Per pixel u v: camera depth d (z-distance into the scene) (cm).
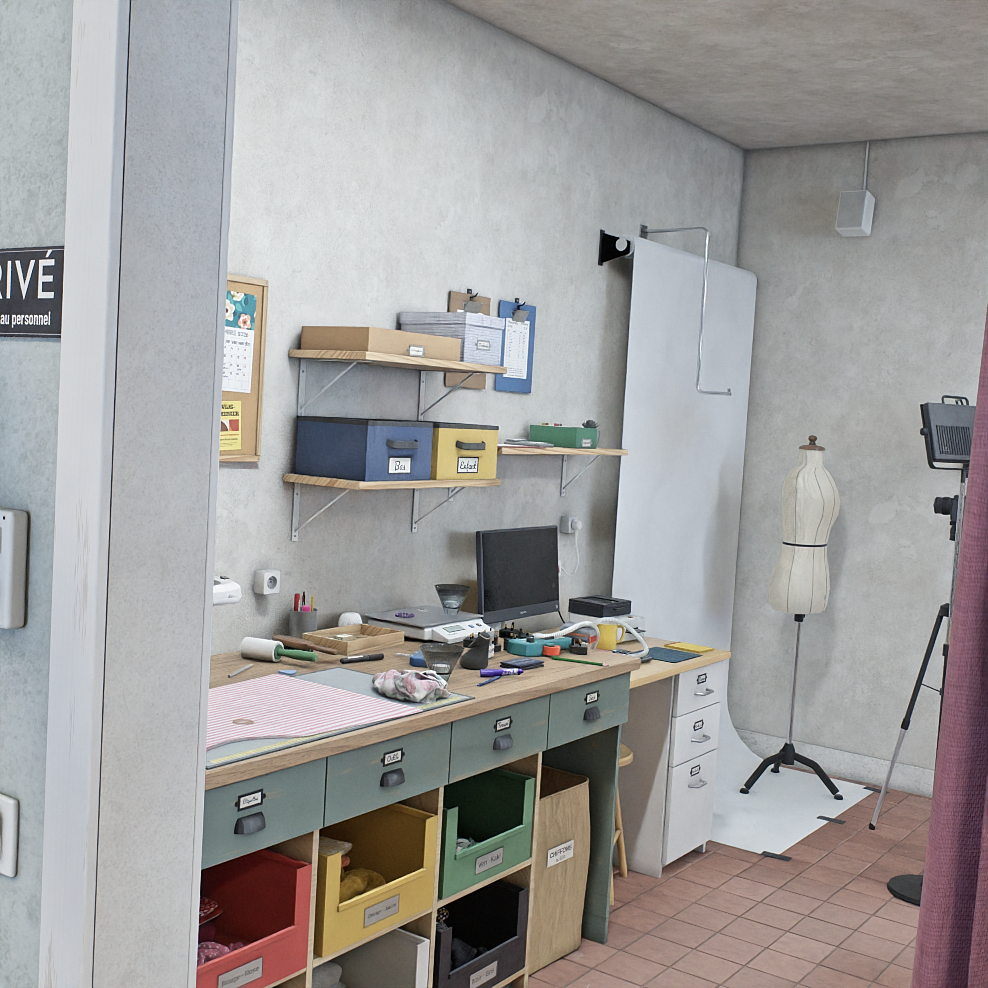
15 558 124.1
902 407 550.3
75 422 118.4
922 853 471.7
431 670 301.2
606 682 356.6
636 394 496.9
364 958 310.8
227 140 125.3
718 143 567.9
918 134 539.0
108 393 116.3
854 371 562.6
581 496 496.3
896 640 553.9
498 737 313.3
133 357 118.2
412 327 390.0
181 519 124.8
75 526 118.7
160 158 118.8
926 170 542.1
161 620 123.8
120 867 122.3
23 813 127.0
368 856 309.9
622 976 352.7
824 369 570.7
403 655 351.1
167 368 121.7
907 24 395.4
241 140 335.4
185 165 121.3
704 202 561.6
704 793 449.7
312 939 265.5
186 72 120.4
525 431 459.6
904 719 487.6
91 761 118.4
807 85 472.6
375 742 270.7
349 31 365.5
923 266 543.7
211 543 128.3
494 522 448.4
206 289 124.8
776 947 378.7
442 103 403.6
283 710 278.3
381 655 343.3
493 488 446.0
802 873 443.1
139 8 115.3
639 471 504.6
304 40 351.1
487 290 432.6
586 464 497.3
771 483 586.9
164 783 126.0
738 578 597.7
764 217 586.2
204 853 235.1
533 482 467.0
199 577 127.4
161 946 127.5
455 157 411.5
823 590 531.5
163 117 118.6
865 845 477.1
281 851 268.5
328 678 315.1
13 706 127.6
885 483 555.4
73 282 118.1
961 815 64.1
